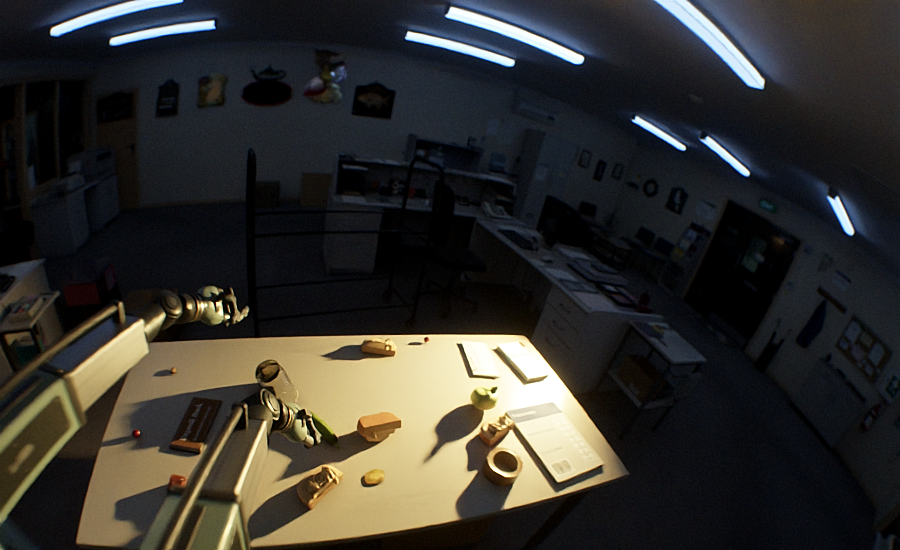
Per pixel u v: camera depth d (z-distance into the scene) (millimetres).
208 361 1118
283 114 4392
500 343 1552
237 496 351
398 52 4115
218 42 3250
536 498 952
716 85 1526
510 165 5934
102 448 755
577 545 1641
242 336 2437
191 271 3057
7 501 218
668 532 1754
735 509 1945
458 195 3788
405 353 1363
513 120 5357
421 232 2405
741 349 4659
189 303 630
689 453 2354
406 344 1410
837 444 2913
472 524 1426
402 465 965
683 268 5425
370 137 5033
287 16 2418
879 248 1696
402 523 828
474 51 3062
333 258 3311
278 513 778
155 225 3924
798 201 2945
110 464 730
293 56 3823
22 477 248
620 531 1735
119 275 2802
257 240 3857
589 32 1718
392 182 3449
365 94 4510
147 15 1568
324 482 814
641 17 1159
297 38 3462
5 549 219
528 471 1025
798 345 3622
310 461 914
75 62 2102
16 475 238
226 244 3658
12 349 1253
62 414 326
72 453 1369
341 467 920
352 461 942
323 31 3102
